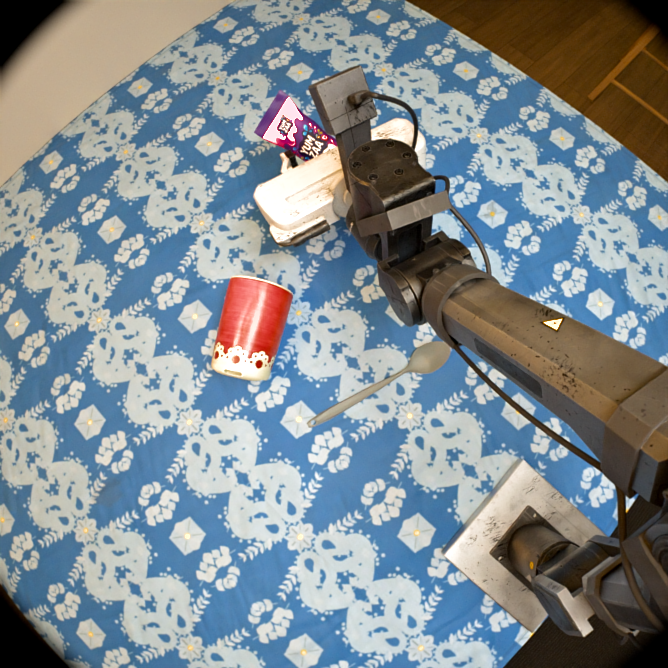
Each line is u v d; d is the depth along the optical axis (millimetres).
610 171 593
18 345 530
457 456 494
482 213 573
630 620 210
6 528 468
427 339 529
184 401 511
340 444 498
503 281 548
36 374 520
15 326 537
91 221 575
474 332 245
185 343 530
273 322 468
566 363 186
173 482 487
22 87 506
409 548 468
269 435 501
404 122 421
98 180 593
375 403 510
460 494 483
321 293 545
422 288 311
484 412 506
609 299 542
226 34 665
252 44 657
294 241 392
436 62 644
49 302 545
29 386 516
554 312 221
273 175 590
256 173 591
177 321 537
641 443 141
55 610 444
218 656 437
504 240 563
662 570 128
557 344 199
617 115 1690
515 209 575
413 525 475
